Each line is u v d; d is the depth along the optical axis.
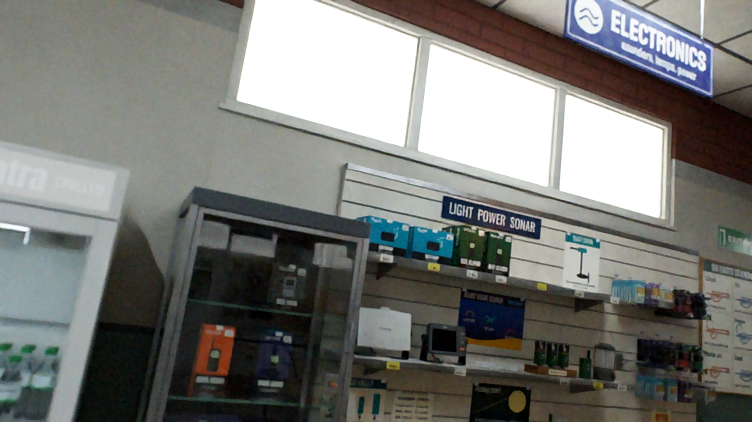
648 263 3.185
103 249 1.451
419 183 2.586
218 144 2.240
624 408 2.977
